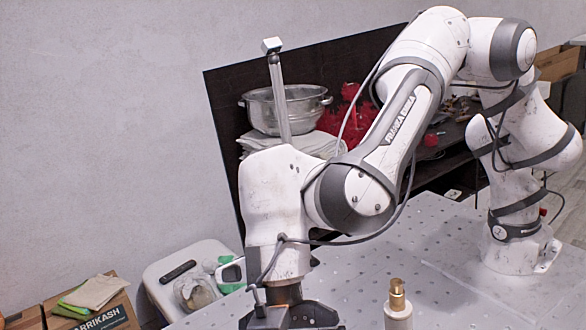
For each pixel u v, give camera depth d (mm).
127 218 1858
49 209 1671
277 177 545
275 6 1973
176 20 1745
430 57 611
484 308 967
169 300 1648
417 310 993
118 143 1751
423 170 2183
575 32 3568
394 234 1292
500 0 2881
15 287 1676
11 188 1576
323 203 493
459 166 2398
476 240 1182
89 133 1678
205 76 1860
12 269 1653
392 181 502
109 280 1782
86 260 1807
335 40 2190
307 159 588
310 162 589
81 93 1623
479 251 1136
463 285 1041
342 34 2227
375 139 511
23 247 1654
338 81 2269
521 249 1008
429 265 1124
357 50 2286
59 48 1541
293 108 1691
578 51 3334
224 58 1905
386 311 810
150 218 1917
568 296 959
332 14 2158
